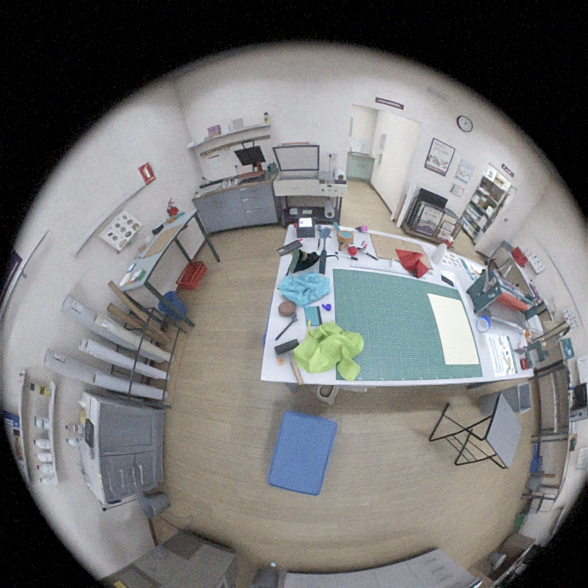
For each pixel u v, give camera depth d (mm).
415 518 1006
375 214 2604
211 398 1523
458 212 1783
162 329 1784
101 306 838
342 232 916
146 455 1023
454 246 2389
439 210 1736
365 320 753
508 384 1401
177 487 1168
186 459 1297
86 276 587
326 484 1240
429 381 650
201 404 1501
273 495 1207
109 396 954
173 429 1401
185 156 1054
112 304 893
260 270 2052
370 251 925
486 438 656
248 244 2274
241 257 2169
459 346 692
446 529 848
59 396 362
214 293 1959
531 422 1090
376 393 1509
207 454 1331
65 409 403
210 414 1469
